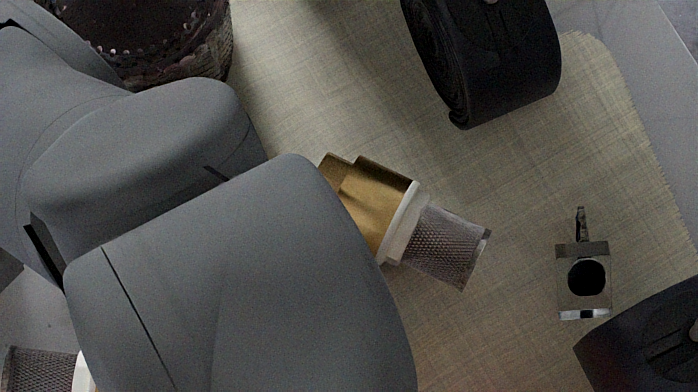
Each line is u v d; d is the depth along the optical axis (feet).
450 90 2.918
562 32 3.059
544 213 2.986
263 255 1.446
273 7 3.048
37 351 2.808
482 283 2.956
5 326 2.912
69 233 1.669
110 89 1.908
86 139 1.705
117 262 1.474
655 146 3.024
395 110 3.016
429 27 2.876
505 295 2.953
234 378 1.425
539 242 2.975
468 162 3.001
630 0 3.081
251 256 1.446
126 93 1.892
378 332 1.444
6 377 2.767
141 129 1.674
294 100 3.013
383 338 1.444
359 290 1.447
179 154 1.631
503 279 2.959
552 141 3.015
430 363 2.923
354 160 2.994
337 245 1.451
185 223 1.488
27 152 1.841
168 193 1.632
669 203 2.999
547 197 2.993
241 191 1.500
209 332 1.436
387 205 2.833
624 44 3.062
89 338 1.449
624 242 2.981
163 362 1.430
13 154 1.868
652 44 3.065
